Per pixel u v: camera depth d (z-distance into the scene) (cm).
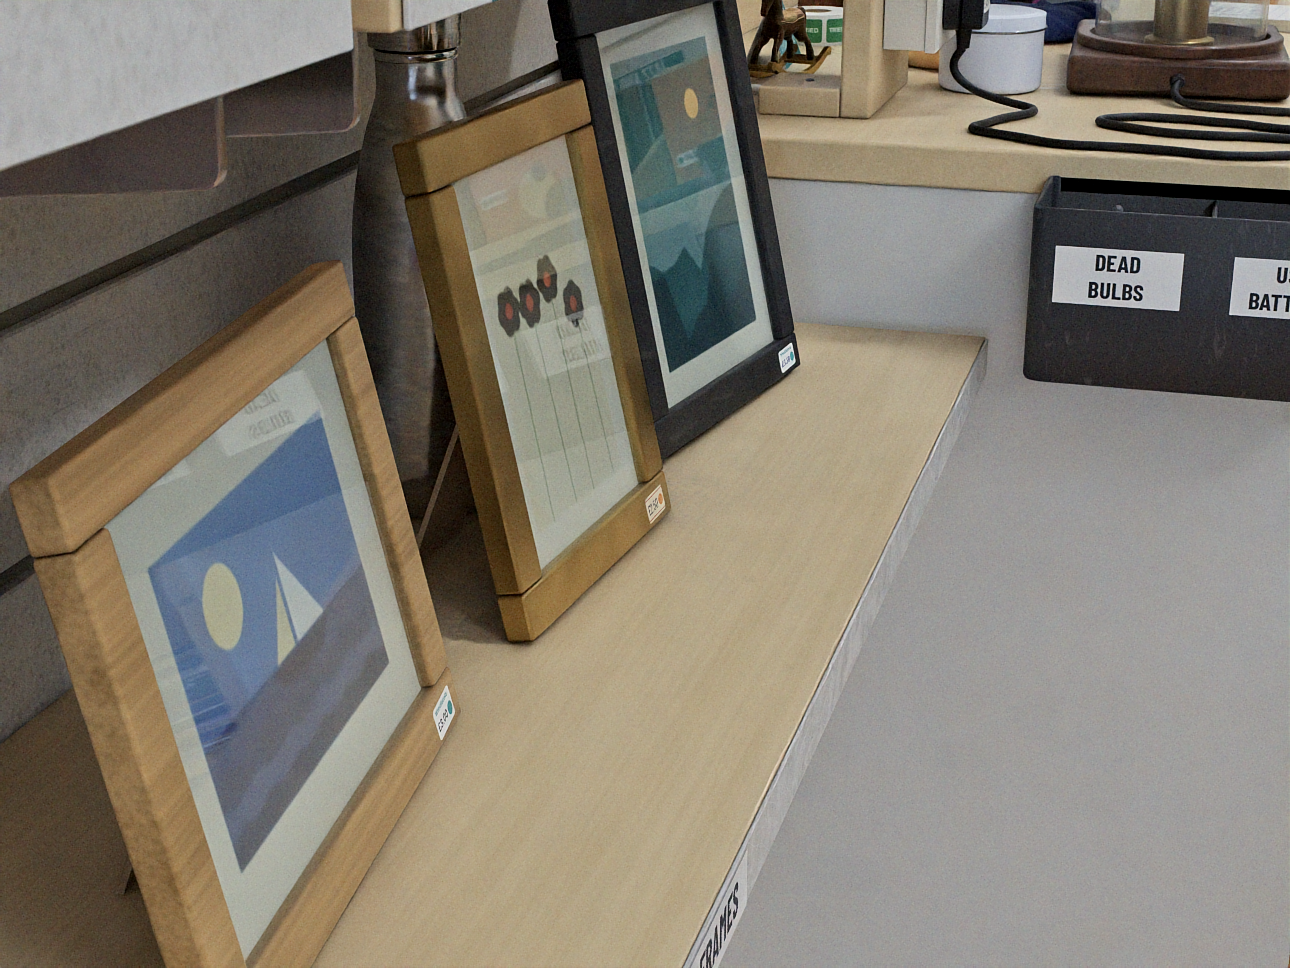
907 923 151.5
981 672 142.9
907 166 131.9
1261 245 117.7
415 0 41.1
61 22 28.9
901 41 141.0
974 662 142.8
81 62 29.5
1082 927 147.4
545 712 81.5
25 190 39.5
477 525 100.7
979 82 148.5
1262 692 137.5
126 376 86.0
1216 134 132.3
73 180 39.1
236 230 94.3
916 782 147.3
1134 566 137.1
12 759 77.8
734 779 76.2
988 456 137.4
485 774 76.6
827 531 99.9
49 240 79.4
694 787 75.7
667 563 96.1
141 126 38.3
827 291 136.7
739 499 104.1
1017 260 132.3
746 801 74.7
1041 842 146.0
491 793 75.3
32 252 78.3
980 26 141.1
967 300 134.2
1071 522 137.3
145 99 31.3
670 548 97.9
